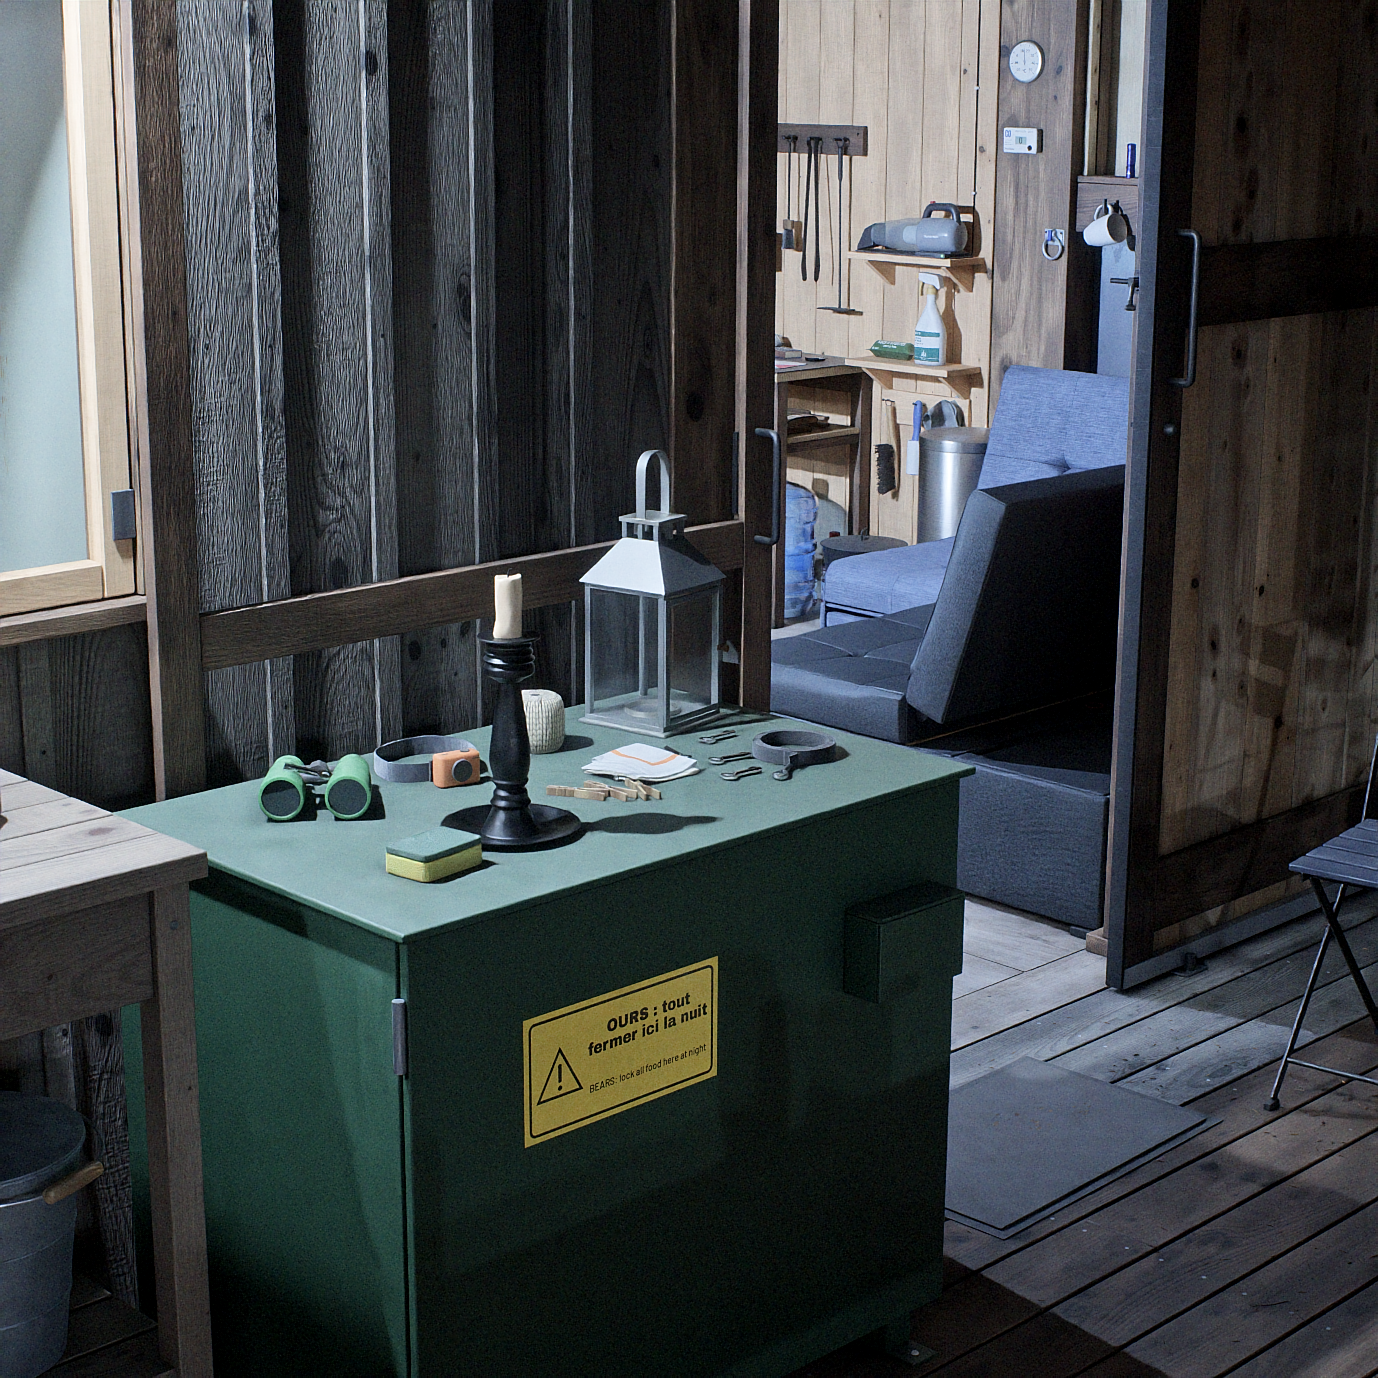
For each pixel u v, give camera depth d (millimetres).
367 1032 2693
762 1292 3133
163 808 3023
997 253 7354
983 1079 4315
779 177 7907
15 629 2963
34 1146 2729
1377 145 4836
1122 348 7204
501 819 2914
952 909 3161
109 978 2647
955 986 4749
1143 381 4434
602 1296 2928
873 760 3243
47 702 3034
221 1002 2896
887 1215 3285
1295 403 4793
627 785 3122
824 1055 3133
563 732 3280
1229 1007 4649
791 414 7806
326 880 2765
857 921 3096
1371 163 4832
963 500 7174
